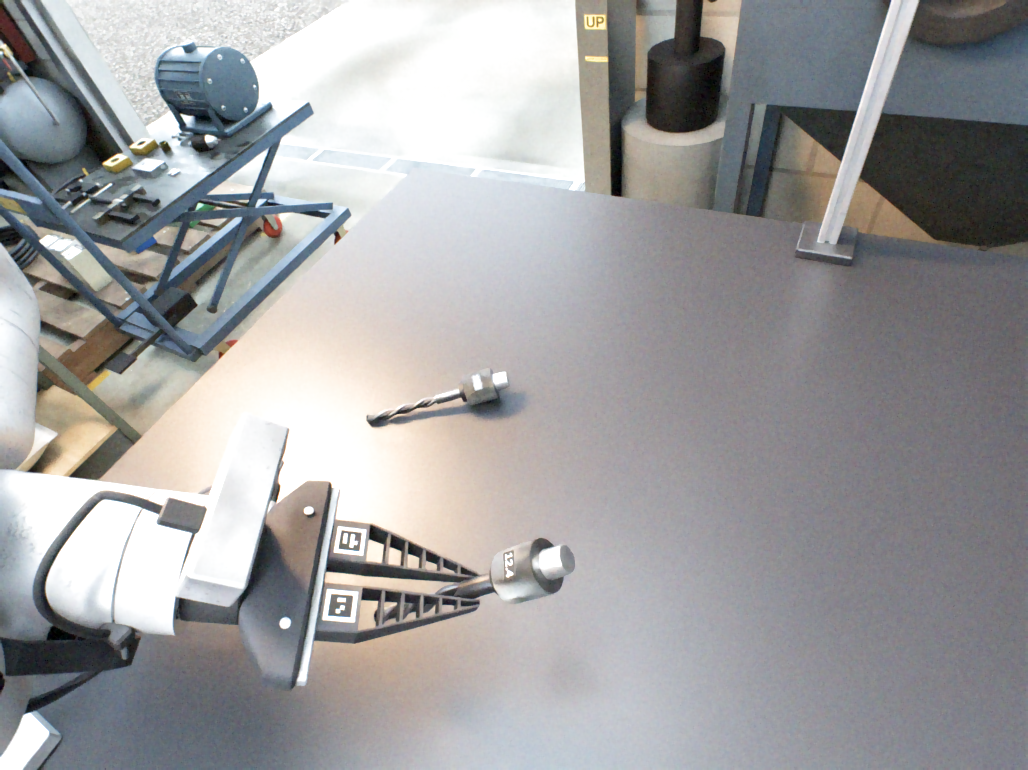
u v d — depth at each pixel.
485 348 0.636
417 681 0.421
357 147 2.990
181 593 0.240
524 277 0.705
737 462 0.498
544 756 0.378
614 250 0.713
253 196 1.958
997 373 0.515
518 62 3.410
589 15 1.257
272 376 0.659
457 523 0.501
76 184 1.766
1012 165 0.903
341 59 3.930
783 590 0.423
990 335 0.544
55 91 2.841
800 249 0.647
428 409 0.591
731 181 1.035
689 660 0.403
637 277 0.674
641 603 0.433
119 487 0.301
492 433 0.559
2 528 0.262
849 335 0.570
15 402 0.324
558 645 0.423
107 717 0.435
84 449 1.679
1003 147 0.873
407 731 0.400
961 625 0.390
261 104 1.936
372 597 0.337
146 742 0.420
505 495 0.512
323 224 2.208
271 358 0.679
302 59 4.062
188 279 2.327
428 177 0.902
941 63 0.768
